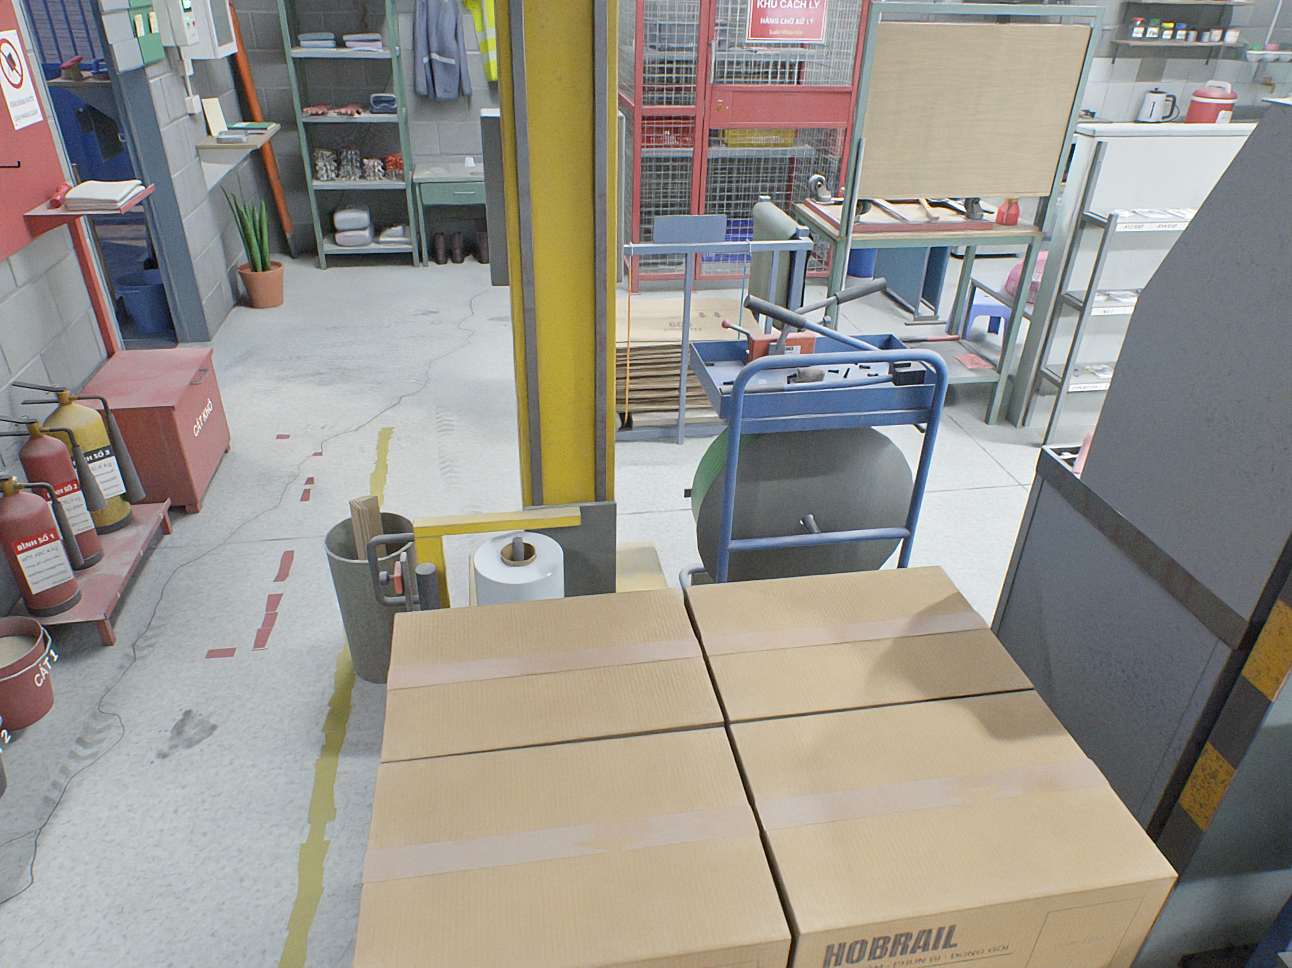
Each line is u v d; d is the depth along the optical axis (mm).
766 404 1970
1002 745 1359
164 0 3948
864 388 1993
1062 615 1848
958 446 3675
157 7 3955
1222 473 1408
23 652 2215
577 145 1691
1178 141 3282
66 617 2448
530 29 1578
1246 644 1405
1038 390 3706
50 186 2871
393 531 2387
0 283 2581
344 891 1866
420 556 2015
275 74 5282
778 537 2145
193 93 4456
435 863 1160
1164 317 1507
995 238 3406
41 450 2450
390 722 1373
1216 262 1392
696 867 1164
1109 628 1705
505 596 1899
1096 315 3606
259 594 2721
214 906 1830
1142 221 3215
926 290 5025
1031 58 3064
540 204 1736
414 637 1544
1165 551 1541
